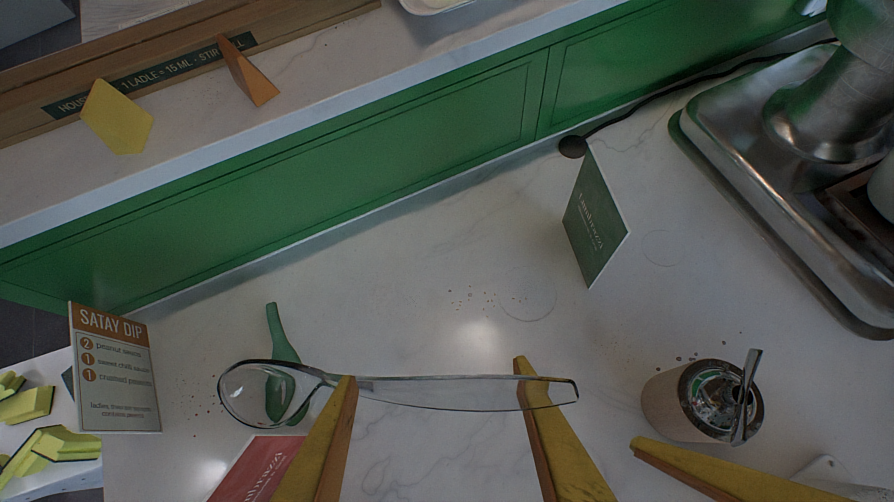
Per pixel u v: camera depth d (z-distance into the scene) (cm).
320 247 52.4
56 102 35.0
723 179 50.6
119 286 46.1
